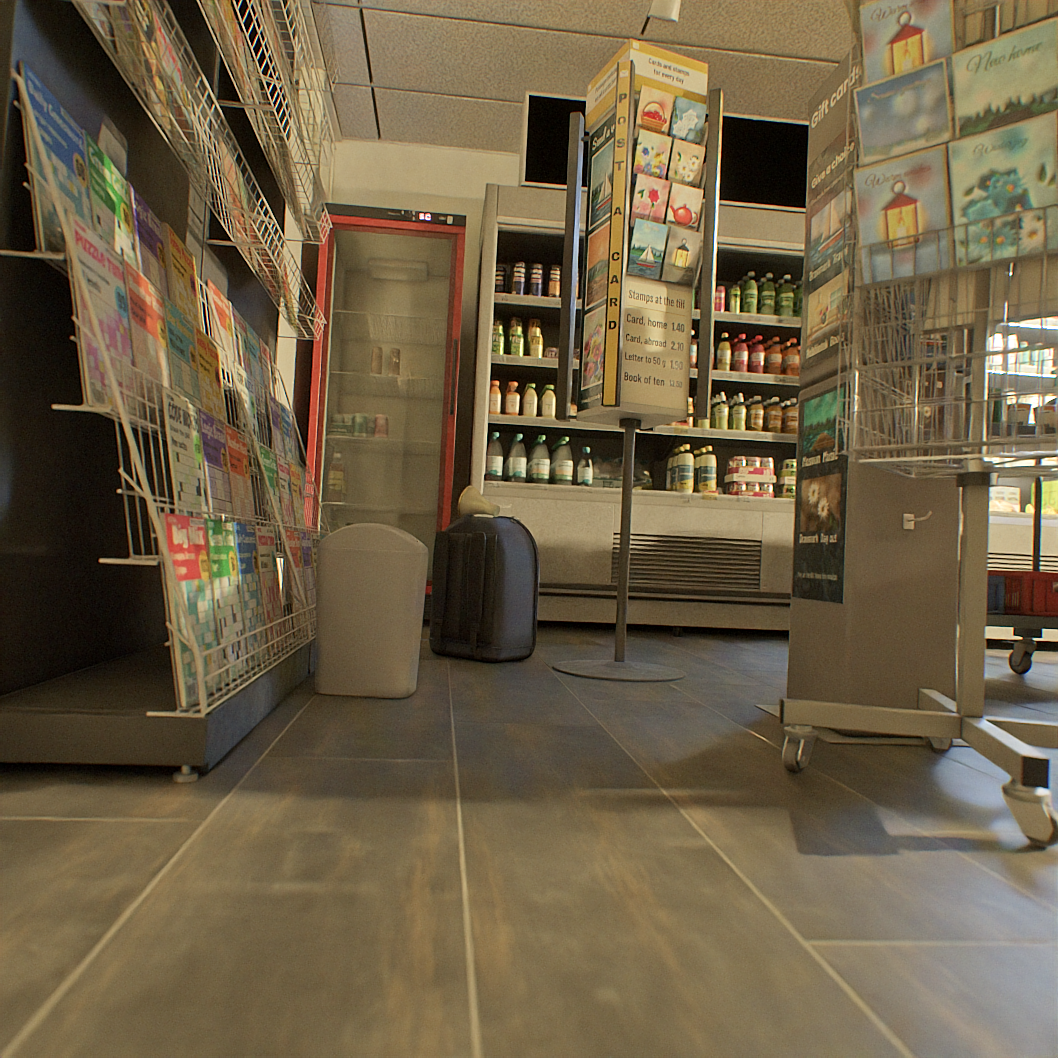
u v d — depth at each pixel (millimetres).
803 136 3713
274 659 1718
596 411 2414
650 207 2330
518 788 1172
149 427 1276
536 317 4027
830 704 1341
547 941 712
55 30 1253
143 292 1416
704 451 3891
